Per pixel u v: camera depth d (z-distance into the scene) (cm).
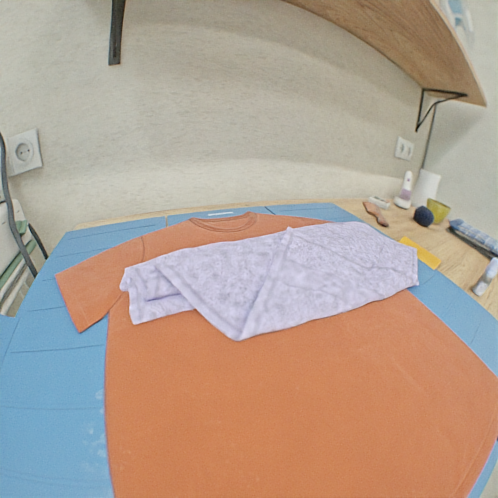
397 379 12.8
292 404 12.0
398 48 30.5
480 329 16.0
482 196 47.5
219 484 7.1
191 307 18.9
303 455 8.8
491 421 6.0
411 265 28.3
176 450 8.7
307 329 18.0
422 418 9.3
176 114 34.0
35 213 30.5
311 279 20.2
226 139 40.6
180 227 34.0
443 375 12.0
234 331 17.0
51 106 22.1
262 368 14.5
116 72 24.6
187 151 39.0
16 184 25.4
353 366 14.4
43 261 36.2
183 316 18.4
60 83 20.6
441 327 17.1
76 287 19.4
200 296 18.5
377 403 11.3
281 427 10.5
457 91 35.6
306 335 17.4
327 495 6.2
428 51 24.8
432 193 60.5
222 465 8.2
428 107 55.3
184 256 22.4
